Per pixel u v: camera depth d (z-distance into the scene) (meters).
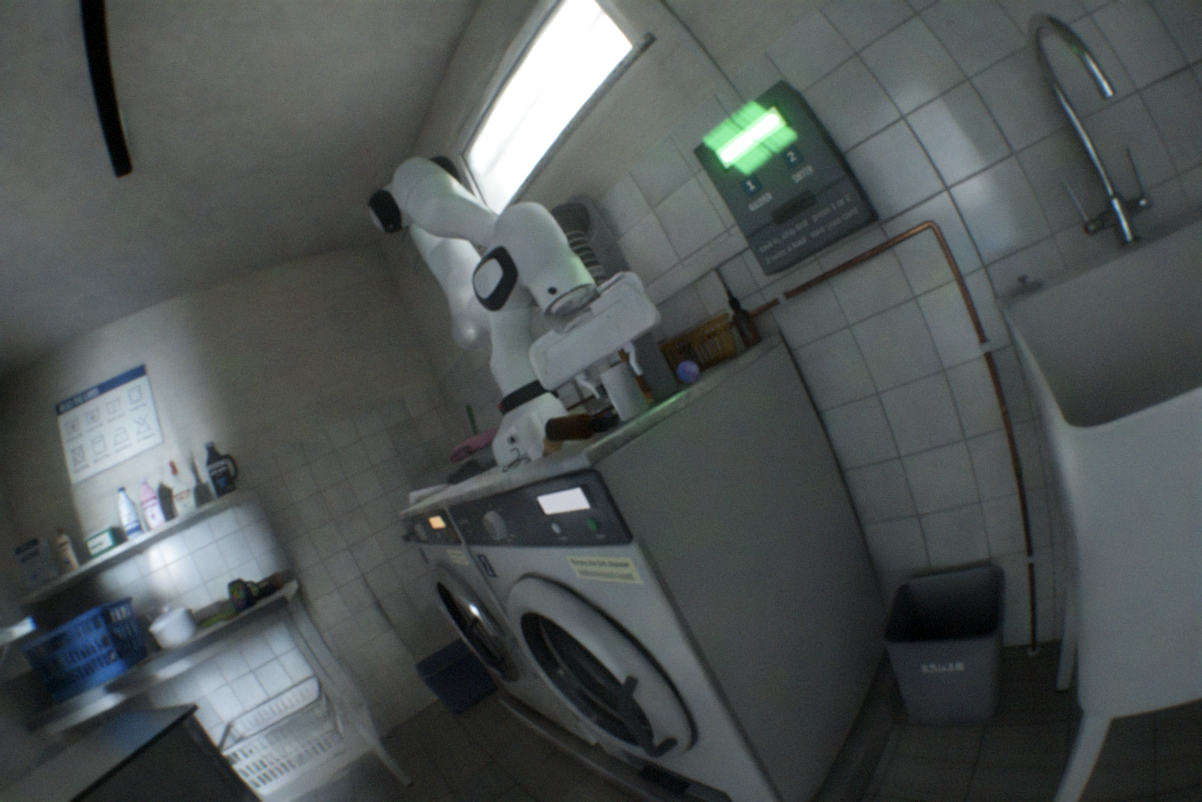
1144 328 0.299
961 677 0.559
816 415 0.915
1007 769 0.395
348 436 1.978
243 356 1.727
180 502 1.257
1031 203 0.457
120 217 0.894
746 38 0.690
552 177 1.222
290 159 1.345
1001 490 0.640
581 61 1.054
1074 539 0.207
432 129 1.583
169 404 1.424
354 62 1.100
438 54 1.281
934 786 0.481
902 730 0.671
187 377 1.511
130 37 0.417
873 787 0.572
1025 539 0.593
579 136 1.094
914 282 0.670
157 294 1.397
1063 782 0.184
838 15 0.542
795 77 0.662
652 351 0.640
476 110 1.407
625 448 0.525
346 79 1.153
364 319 2.193
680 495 0.556
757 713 0.525
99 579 0.960
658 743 0.564
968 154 0.507
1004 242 0.519
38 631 0.574
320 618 1.621
